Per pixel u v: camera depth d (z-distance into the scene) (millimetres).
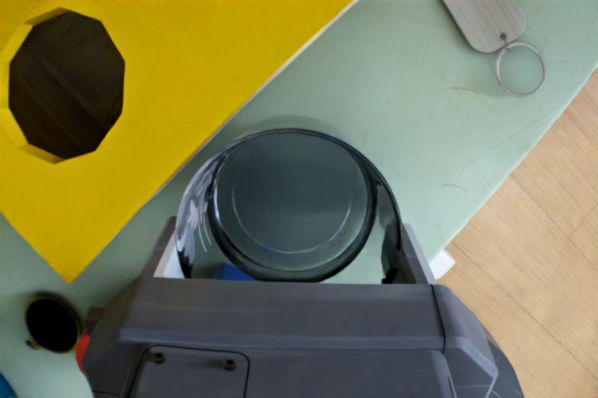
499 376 961
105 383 132
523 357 1144
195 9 135
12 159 144
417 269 172
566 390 1177
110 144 144
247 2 135
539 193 1044
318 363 120
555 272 1091
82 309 280
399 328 128
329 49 248
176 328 124
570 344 1141
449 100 255
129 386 110
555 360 1151
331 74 251
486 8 239
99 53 239
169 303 132
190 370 116
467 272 1085
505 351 1138
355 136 259
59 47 237
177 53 138
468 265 1081
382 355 123
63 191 147
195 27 137
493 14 239
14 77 198
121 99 245
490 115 257
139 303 131
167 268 167
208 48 138
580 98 994
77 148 206
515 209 1052
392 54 249
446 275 1085
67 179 146
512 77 252
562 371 1161
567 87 254
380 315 132
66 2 133
